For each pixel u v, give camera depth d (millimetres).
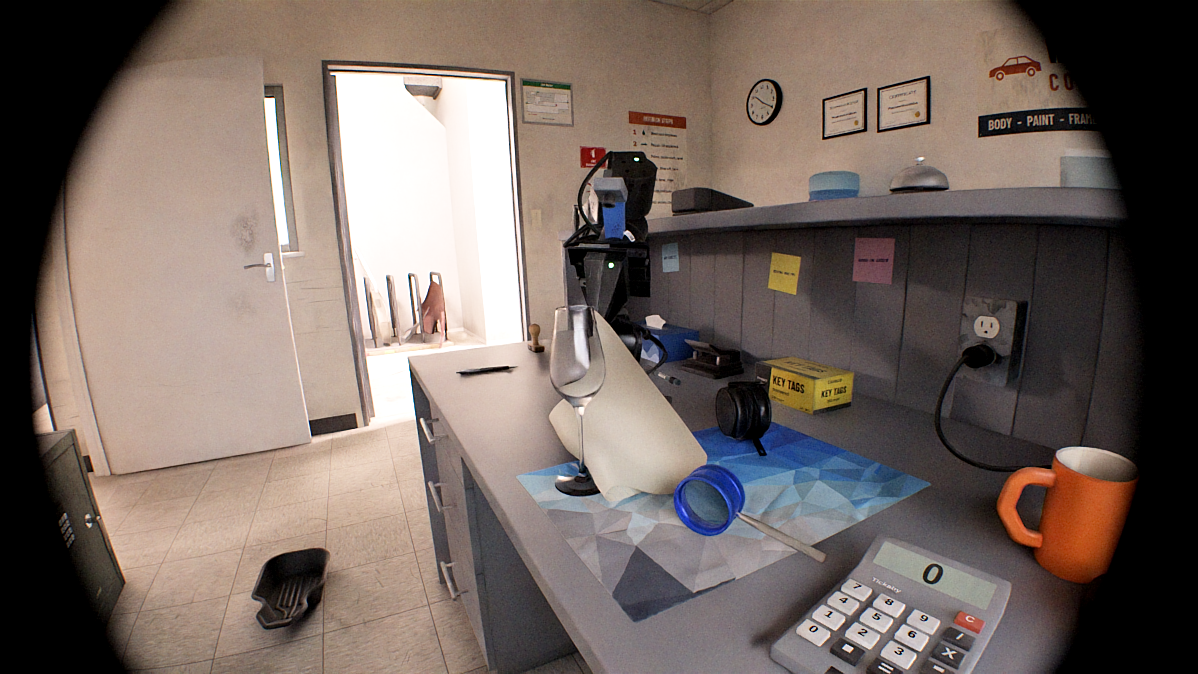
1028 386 612
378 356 5049
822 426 723
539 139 3096
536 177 3137
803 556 423
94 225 2009
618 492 545
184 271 2257
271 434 2592
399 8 2573
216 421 2451
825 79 2719
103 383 2157
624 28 3194
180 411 2359
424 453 1405
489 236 5176
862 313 843
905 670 278
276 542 1728
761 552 432
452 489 1178
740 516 450
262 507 1986
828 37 2639
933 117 2211
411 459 2460
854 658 289
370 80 5400
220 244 2312
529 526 493
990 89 1930
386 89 5499
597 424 630
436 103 6238
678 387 953
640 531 475
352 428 2919
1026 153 1861
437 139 5878
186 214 2212
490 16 2803
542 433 742
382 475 2287
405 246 5963
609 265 591
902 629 307
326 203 2628
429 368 1196
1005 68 1841
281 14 2314
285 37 2352
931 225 708
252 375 2497
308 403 2785
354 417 2913
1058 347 570
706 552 437
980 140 2033
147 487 2144
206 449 2449
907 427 698
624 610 370
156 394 2291
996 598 313
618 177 602
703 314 1241
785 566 412
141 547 1643
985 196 464
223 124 2205
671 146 3532
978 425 683
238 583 1483
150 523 1820
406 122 5678
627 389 618
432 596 1449
